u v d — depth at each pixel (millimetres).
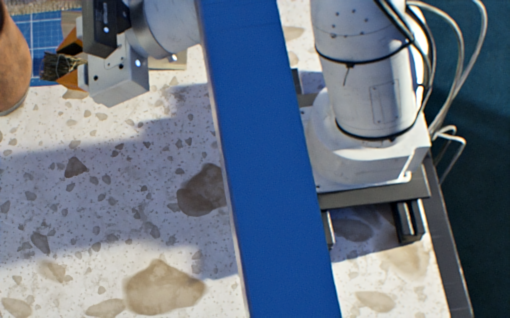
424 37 929
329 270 351
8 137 1263
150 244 1191
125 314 1158
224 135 375
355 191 1160
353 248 1171
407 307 1137
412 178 1162
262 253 355
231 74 386
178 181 1222
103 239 1198
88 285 1176
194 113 1258
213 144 1239
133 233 1198
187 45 986
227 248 1182
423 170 1165
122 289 1171
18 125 1269
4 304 1173
